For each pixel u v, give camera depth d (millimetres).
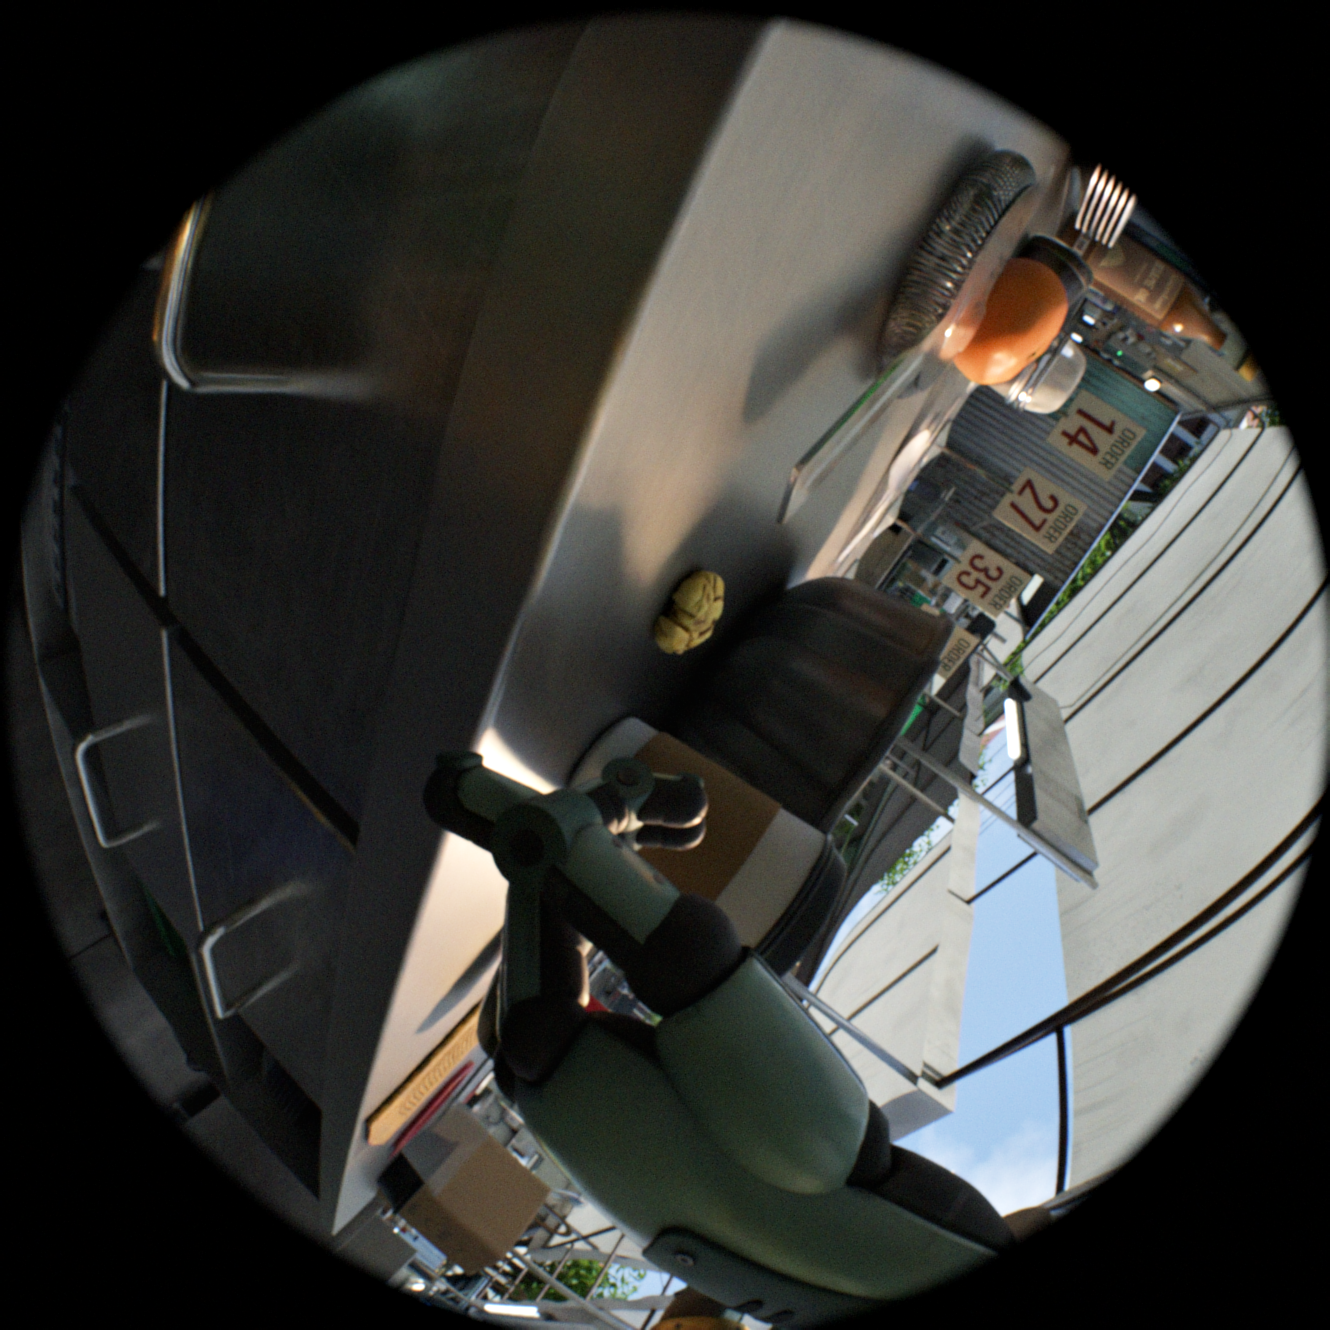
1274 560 2616
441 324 125
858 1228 68
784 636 302
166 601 275
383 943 208
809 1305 65
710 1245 69
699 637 201
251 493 183
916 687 272
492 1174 924
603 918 86
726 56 70
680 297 95
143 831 412
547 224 91
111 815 825
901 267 175
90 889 1018
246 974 389
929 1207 71
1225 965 1507
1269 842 1643
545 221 91
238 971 399
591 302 93
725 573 234
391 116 113
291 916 289
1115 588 4790
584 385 98
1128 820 2534
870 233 139
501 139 104
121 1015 1289
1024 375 445
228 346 167
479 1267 865
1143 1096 1434
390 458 146
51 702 639
